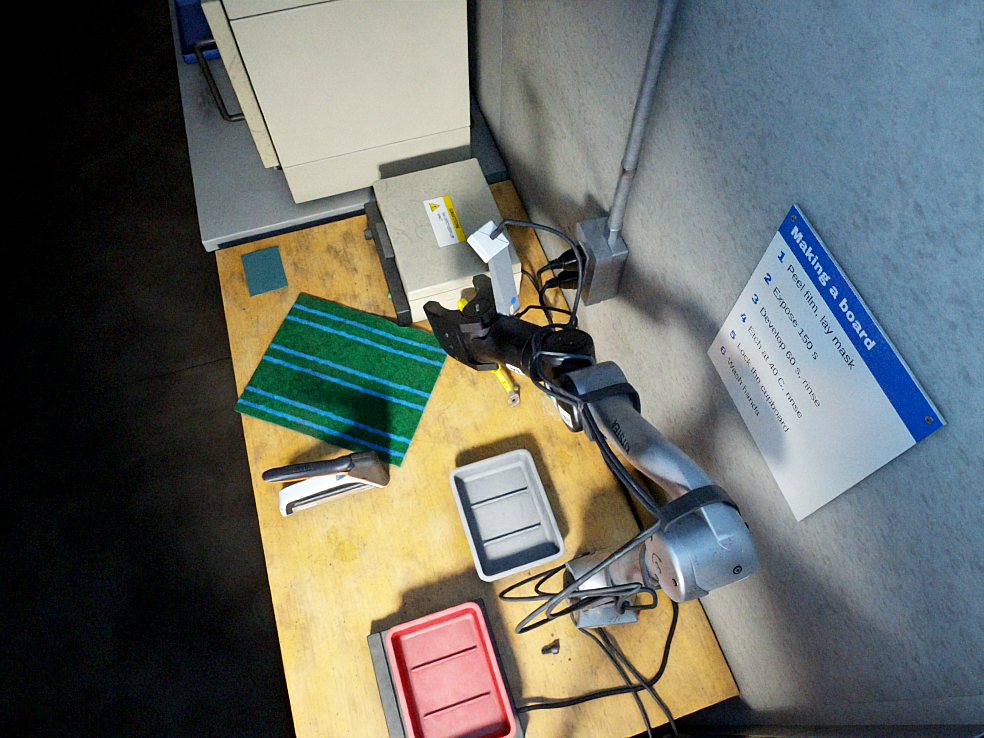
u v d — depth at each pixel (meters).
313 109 1.136
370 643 0.924
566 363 0.764
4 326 2.229
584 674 0.933
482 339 0.860
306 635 0.952
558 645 0.951
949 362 0.429
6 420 2.069
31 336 2.212
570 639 0.955
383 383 1.138
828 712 0.702
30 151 2.608
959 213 0.391
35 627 1.785
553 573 0.876
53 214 2.458
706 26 0.583
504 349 0.833
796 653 0.739
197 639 1.780
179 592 1.836
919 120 0.400
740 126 0.576
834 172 0.483
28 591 1.829
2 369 2.153
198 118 1.437
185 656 1.759
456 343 0.903
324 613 0.967
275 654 1.766
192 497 1.963
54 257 2.366
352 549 1.010
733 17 0.543
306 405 1.116
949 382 0.433
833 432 0.560
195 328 2.234
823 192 0.500
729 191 0.621
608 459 0.624
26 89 2.776
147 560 1.875
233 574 1.861
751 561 0.543
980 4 0.343
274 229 1.312
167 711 1.697
